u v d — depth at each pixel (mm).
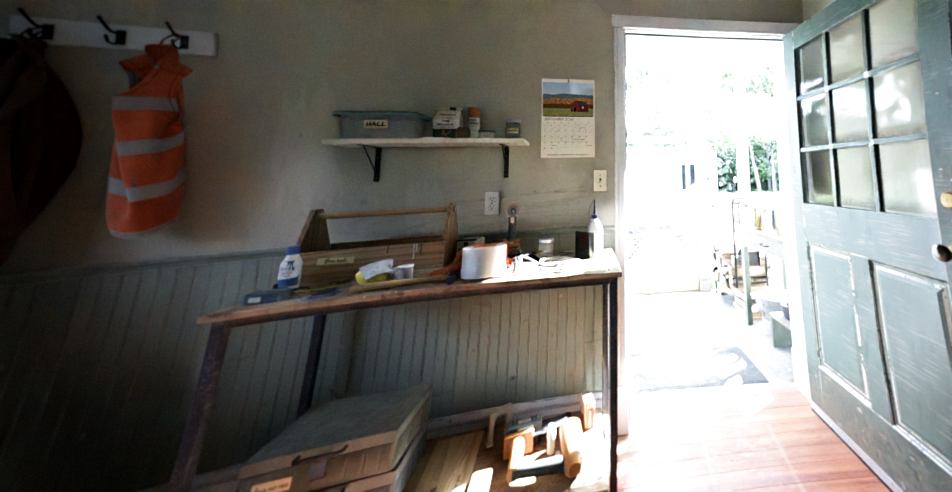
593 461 1597
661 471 1742
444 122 1910
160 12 1862
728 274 3758
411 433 1574
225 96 1859
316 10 1957
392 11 2013
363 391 1818
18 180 1675
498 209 1986
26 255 1718
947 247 1329
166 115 1714
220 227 1803
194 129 1828
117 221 1662
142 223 1667
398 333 1859
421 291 1404
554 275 1498
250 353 1773
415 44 2013
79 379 1700
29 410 1678
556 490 1478
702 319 3388
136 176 1639
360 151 1916
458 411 1869
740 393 2293
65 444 1681
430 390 1724
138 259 1756
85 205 1753
